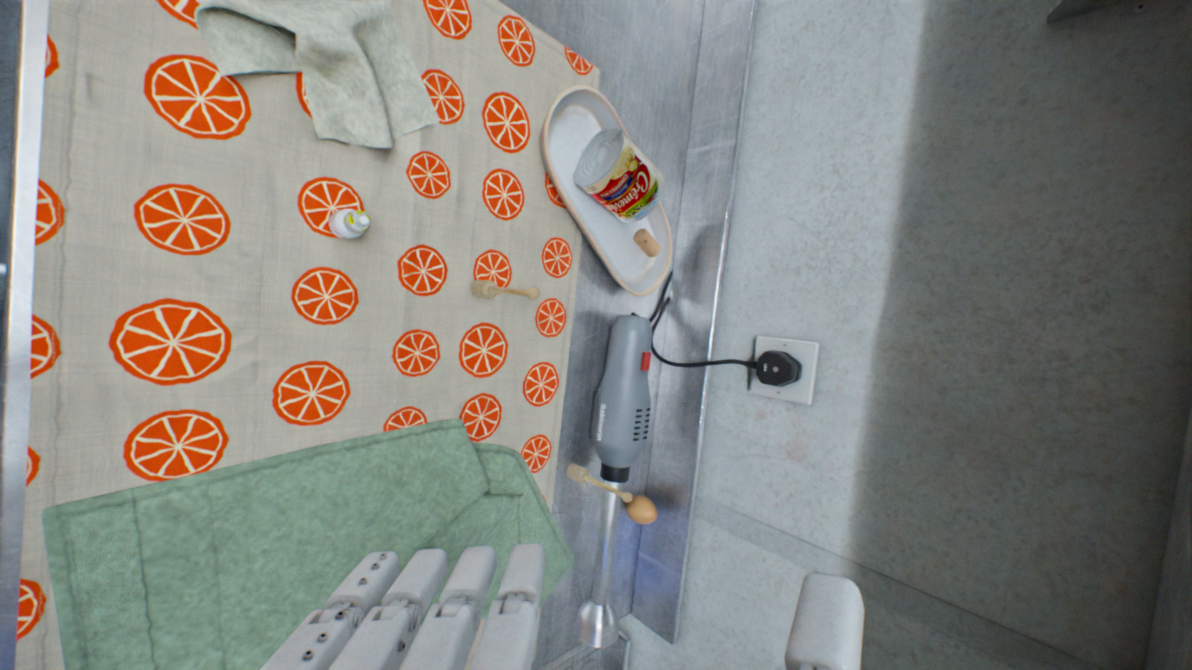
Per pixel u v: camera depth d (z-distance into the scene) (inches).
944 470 19.04
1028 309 17.42
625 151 19.96
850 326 21.91
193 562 13.54
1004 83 18.23
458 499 18.78
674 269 28.87
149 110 11.89
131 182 11.81
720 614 26.15
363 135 15.10
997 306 18.07
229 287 13.47
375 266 16.30
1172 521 14.43
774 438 24.35
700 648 26.99
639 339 23.37
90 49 11.07
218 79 12.77
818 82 23.54
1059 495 16.59
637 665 30.36
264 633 14.68
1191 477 13.44
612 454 23.49
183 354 12.91
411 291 17.29
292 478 15.13
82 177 11.21
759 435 24.96
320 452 15.64
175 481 13.05
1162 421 14.97
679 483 27.84
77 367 11.51
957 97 19.31
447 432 18.80
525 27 19.47
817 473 22.68
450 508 18.48
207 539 13.72
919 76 20.34
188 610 13.59
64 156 10.98
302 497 15.38
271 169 13.85
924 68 20.21
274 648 14.87
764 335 25.02
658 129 26.52
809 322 23.31
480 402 20.05
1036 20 17.63
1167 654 13.06
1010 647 17.29
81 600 11.98
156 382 12.59
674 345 28.59
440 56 17.06
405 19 16.05
